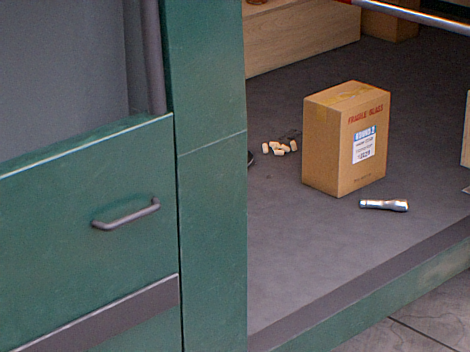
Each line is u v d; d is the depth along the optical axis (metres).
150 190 2.412
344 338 3.193
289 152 4.109
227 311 2.767
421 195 3.743
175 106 2.372
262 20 4.754
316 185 3.811
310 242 3.483
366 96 3.687
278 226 3.589
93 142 2.248
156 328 2.608
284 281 3.278
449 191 3.762
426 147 4.100
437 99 4.533
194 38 2.341
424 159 4.004
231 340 2.826
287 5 4.824
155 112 2.352
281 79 4.815
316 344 3.104
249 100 4.604
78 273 2.363
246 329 2.851
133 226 2.420
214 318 2.742
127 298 2.479
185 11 2.297
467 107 3.818
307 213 3.661
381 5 3.855
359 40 5.262
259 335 3.021
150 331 2.597
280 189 3.832
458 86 4.661
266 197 3.781
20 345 2.330
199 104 2.418
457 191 3.759
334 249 3.436
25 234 2.219
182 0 2.281
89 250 2.358
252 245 3.483
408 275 3.302
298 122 4.366
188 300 2.647
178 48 2.320
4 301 2.251
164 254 2.524
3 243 2.189
